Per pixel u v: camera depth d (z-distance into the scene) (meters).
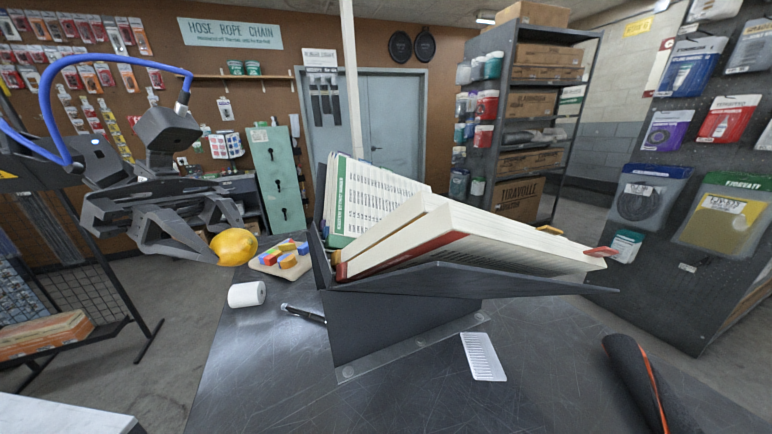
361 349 0.391
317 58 2.779
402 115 3.616
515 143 2.490
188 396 1.291
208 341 1.629
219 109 2.662
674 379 0.341
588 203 3.653
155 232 0.253
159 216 0.235
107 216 0.217
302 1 2.426
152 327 1.776
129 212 0.234
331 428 0.309
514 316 0.466
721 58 1.076
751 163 1.055
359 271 0.294
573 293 0.314
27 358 1.285
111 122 2.369
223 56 2.519
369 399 0.339
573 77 2.355
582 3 2.855
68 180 0.276
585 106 3.459
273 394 0.353
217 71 2.543
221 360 0.411
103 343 1.659
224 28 2.442
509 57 1.989
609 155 3.306
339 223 0.445
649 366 0.318
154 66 0.229
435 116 3.706
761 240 1.067
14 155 0.231
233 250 0.263
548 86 2.626
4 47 1.962
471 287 0.264
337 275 0.339
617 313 1.636
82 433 0.365
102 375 1.433
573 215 3.280
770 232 1.043
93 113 2.301
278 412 0.330
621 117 3.117
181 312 1.911
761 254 1.074
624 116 3.088
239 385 0.368
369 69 3.097
